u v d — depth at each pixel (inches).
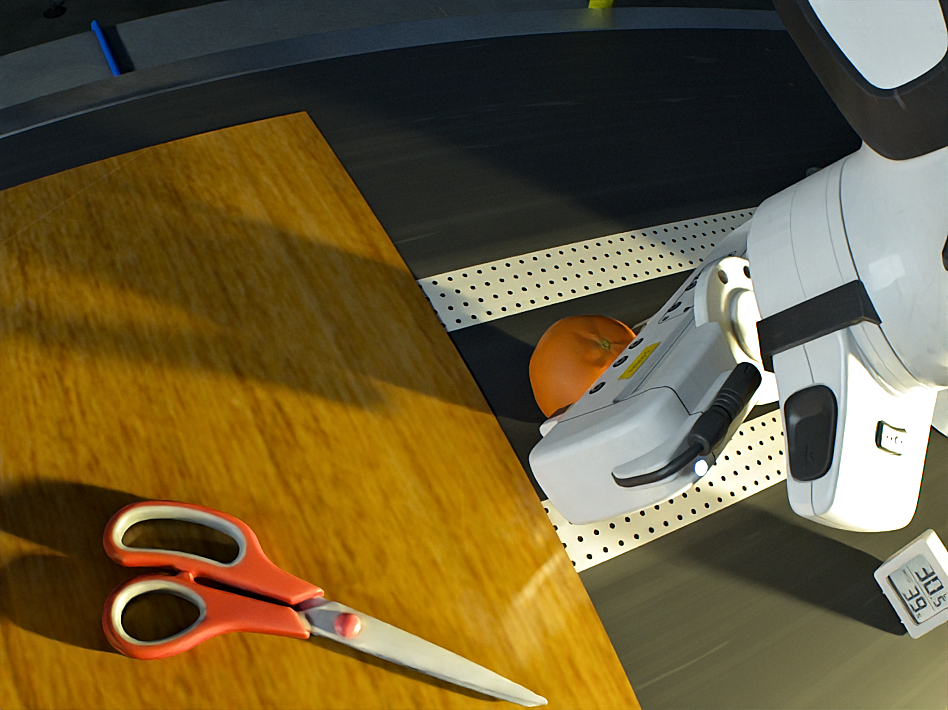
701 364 10.34
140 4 89.24
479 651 13.92
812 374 8.74
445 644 14.00
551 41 22.86
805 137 21.20
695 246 18.49
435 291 17.66
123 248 18.39
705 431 9.38
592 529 14.96
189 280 17.86
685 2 93.38
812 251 8.33
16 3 91.56
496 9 30.23
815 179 8.54
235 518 14.73
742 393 9.62
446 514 15.14
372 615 14.29
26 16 89.52
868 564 14.37
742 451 15.70
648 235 18.61
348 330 17.13
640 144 20.38
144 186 19.38
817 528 14.81
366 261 18.04
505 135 20.32
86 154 20.14
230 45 28.59
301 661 13.94
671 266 18.13
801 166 20.42
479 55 22.26
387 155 19.84
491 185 19.33
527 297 17.59
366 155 19.84
